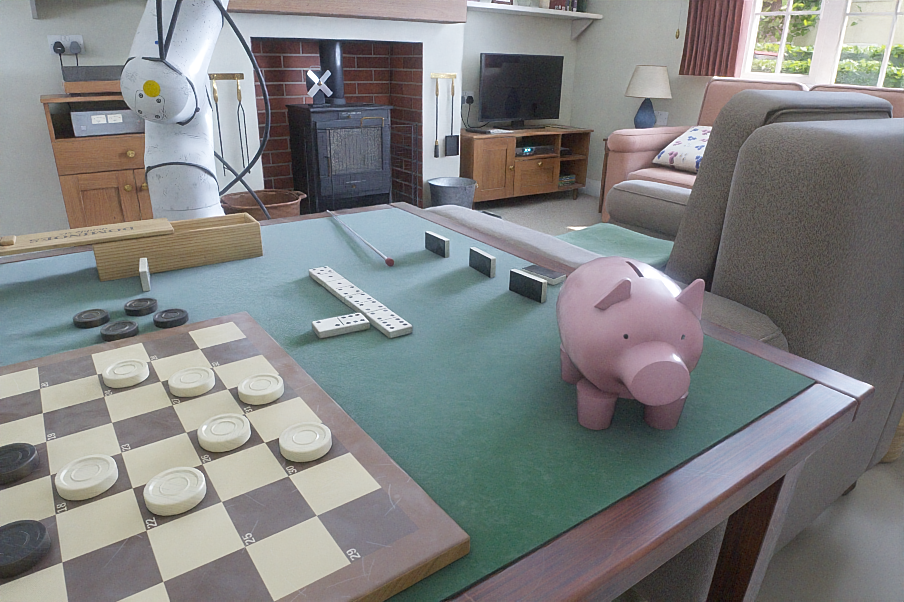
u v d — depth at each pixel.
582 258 0.973
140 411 0.378
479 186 3.685
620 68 4.038
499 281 0.655
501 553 0.289
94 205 2.521
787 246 0.732
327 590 0.252
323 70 3.064
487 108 3.815
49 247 0.593
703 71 3.428
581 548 0.292
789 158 0.709
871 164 0.683
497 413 0.407
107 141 2.462
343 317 0.535
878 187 0.708
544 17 4.069
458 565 0.282
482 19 3.792
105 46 2.673
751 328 0.738
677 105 3.732
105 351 0.455
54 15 2.519
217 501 0.302
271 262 0.702
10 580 0.248
